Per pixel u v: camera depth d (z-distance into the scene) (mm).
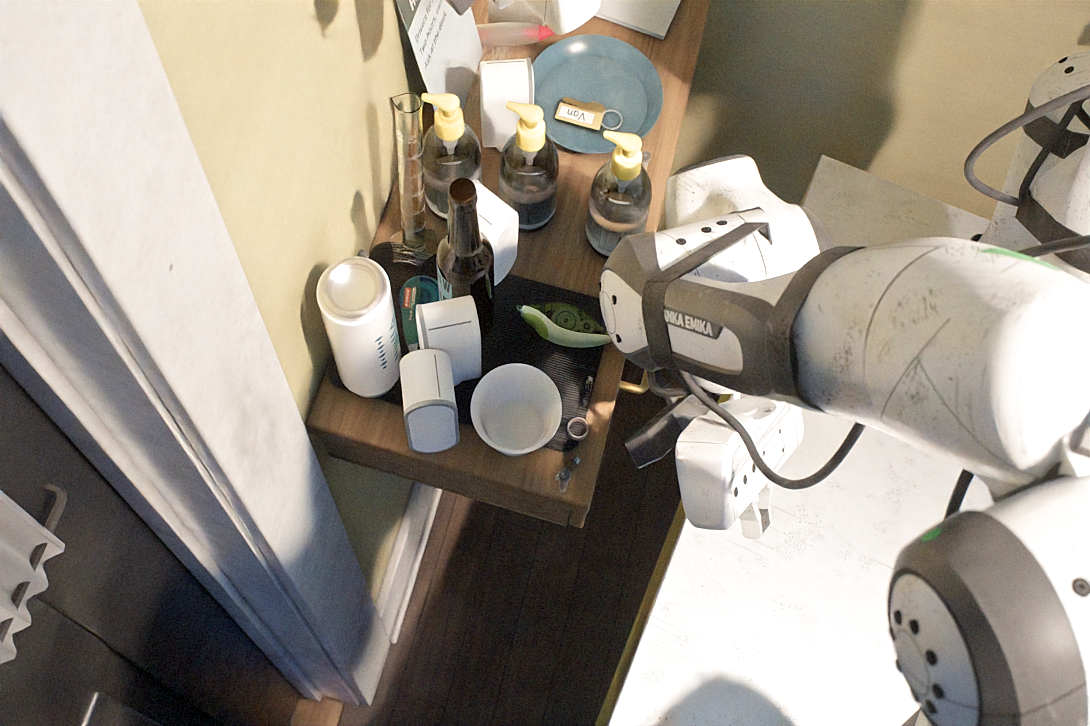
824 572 1145
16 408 728
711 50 1452
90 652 936
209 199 668
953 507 634
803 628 1120
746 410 935
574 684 1800
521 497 1121
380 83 1045
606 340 1085
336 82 915
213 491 860
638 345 784
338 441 1139
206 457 799
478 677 1804
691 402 999
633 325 777
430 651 1821
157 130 581
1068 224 896
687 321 698
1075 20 1243
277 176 830
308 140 880
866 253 606
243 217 782
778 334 612
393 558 1724
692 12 1287
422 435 990
